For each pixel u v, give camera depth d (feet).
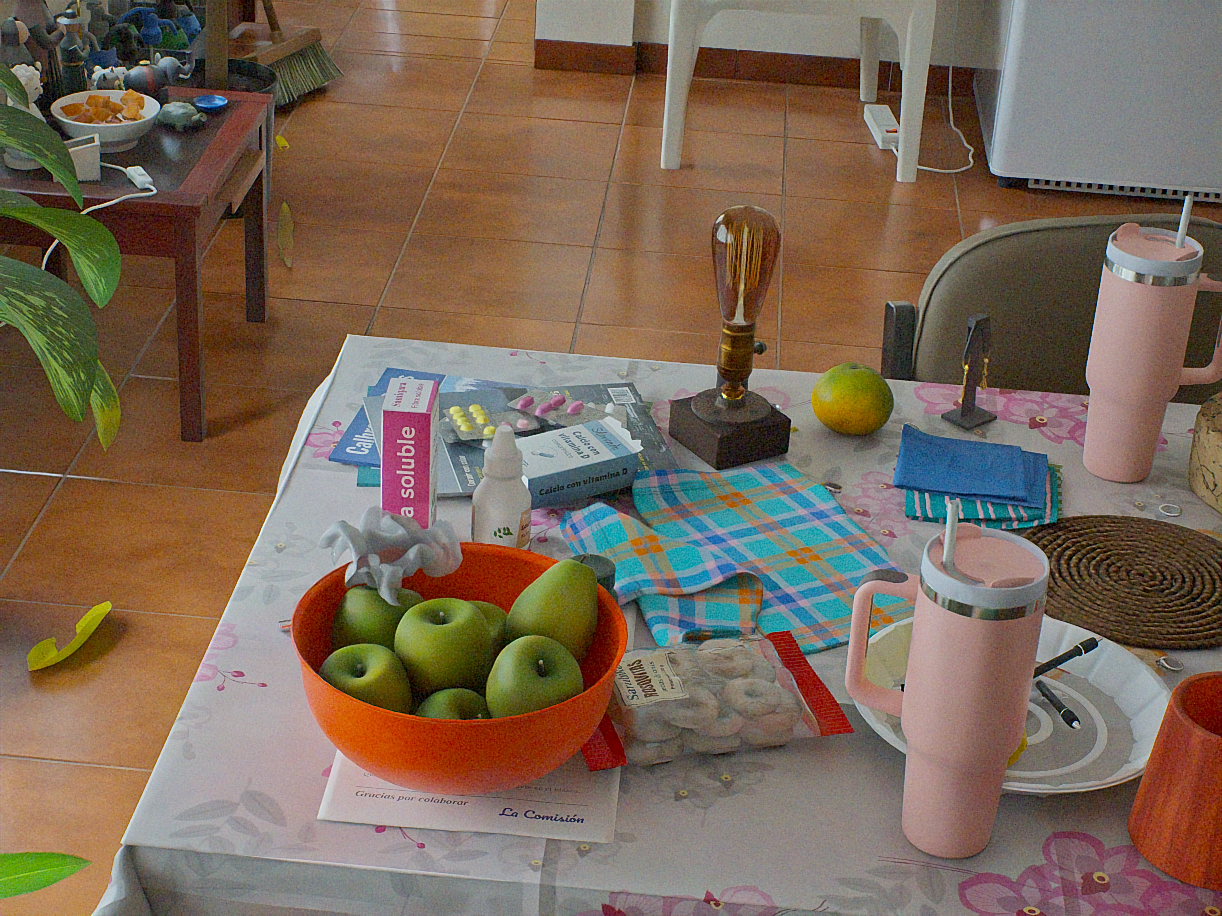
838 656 6.183
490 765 5.240
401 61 18.454
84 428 12.476
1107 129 16.103
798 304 14.502
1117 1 15.678
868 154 17.071
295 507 6.752
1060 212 16.199
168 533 11.512
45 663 10.287
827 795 5.613
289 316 13.928
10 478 11.931
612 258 15.015
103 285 10.068
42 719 10.010
